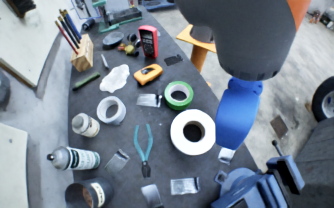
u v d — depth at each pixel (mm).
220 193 304
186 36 811
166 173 354
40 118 305
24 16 232
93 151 380
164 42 686
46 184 219
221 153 381
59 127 399
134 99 492
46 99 365
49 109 369
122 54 636
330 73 1939
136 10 823
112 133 419
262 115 1344
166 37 714
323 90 1055
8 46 177
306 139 1121
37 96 316
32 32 282
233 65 126
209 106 476
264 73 109
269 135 1206
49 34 399
